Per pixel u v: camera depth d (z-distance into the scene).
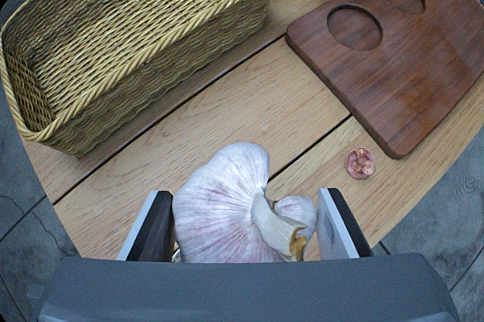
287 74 0.491
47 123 0.420
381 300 0.071
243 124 0.473
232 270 0.081
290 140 0.467
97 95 0.349
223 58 0.497
